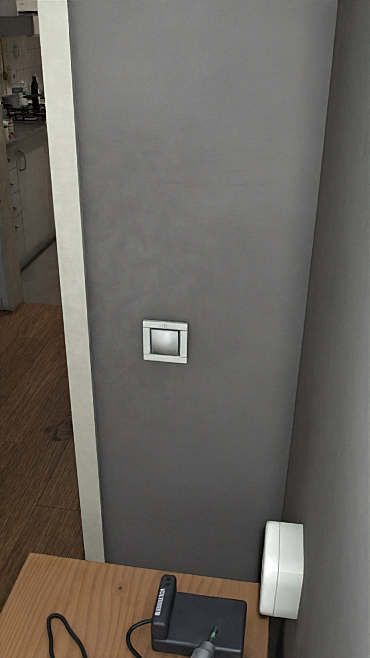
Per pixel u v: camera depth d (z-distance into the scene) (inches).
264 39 34.05
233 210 38.76
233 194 38.30
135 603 37.10
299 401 39.73
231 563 52.78
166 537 52.55
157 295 42.27
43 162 170.23
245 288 41.03
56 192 39.52
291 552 27.61
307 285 40.26
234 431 46.42
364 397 14.85
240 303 41.58
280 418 45.26
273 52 34.28
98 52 35.70
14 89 191.32
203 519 50.95
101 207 40.02
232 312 41.97
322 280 29.61
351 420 16.64
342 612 15.26
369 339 14.81
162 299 42.35
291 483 40.87
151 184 38.81
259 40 34.11
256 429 46.03
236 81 35.28
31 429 104.13
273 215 38.51
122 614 36.40
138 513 51.78
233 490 49.05
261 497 48.93
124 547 53.91
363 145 18.54
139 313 43.12
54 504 88.41
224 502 49.76
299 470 34.54
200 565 53.47
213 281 41.16
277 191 37.79
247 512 49.87
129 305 42.95
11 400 111.74
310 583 23.44
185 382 45.12
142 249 40.91
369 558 12.50
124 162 38.44
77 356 44.98
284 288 40.60
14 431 103.57
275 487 48.26
